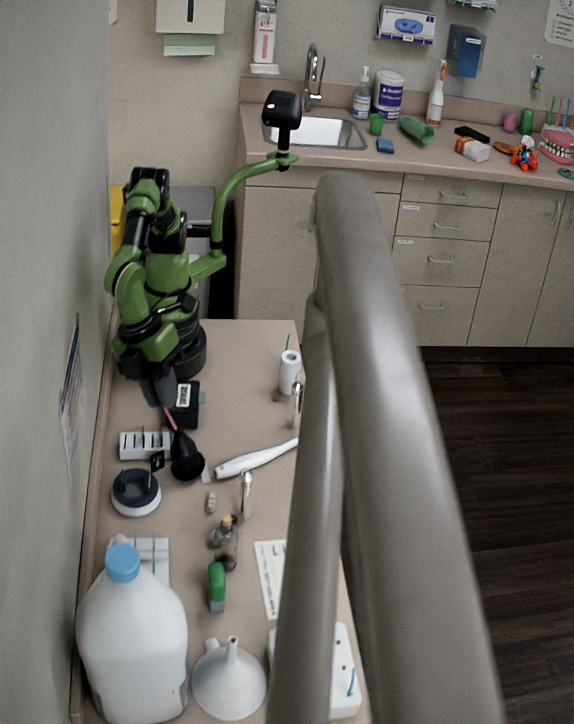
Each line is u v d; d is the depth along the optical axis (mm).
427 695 260
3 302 600
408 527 329
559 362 3235
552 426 2860
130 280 937
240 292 2742
